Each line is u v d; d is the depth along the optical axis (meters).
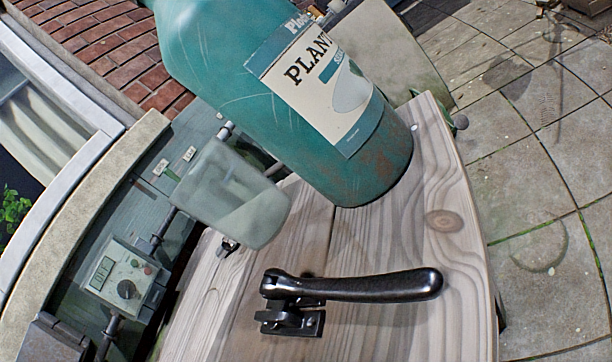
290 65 0.111
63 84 0.453
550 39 0.666
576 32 0.480
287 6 0.109
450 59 1.476
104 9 0.555
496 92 0.962
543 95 0.673
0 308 0.213
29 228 0.321
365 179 0.147
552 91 0.626
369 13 0.994
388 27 1.021
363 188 0.151
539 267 0.469
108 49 0.535
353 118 0.127
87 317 0.311
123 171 0.450
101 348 0.270
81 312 0.307
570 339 0.255
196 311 0.291
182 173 0.568
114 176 0.433
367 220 0.155
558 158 0.538
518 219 0.620
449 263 0.091
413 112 0.179
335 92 0.121
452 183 0.114
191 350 0.232
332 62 0.118
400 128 0.147
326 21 1.200
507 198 0.699
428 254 0.103
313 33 0.114
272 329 0.137
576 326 0.259
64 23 0.436
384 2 0.922
